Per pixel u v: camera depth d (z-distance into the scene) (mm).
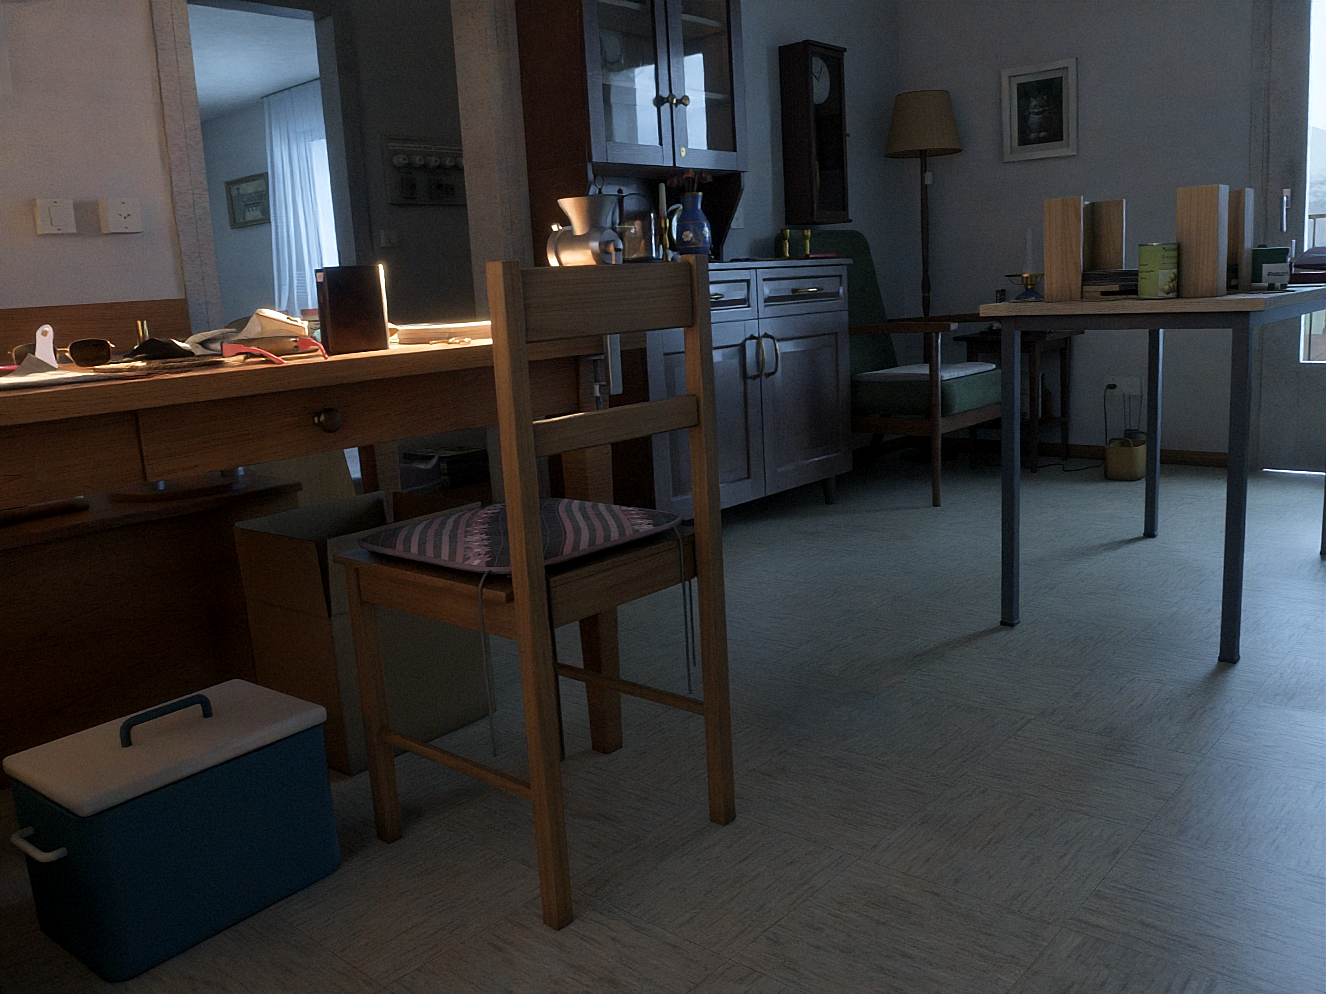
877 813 1678
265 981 1336
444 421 1611
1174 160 4164
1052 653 2323
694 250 3280
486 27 3128
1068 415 4564
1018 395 2425
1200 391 4255
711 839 1630
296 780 1525
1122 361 4438
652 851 1605
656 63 3278
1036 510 3690
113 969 1338
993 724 1980
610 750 1955
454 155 5013
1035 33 4427
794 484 3697
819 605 2768
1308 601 2554
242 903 1468
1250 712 1954
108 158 2395
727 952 1349
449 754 1528
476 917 1457
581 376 1810
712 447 1565
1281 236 3941
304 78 7593
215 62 6901
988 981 1259
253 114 8512
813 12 4336
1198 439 4293
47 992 1328
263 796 1484
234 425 1367
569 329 1349
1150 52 4148
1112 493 3888
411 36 4818
